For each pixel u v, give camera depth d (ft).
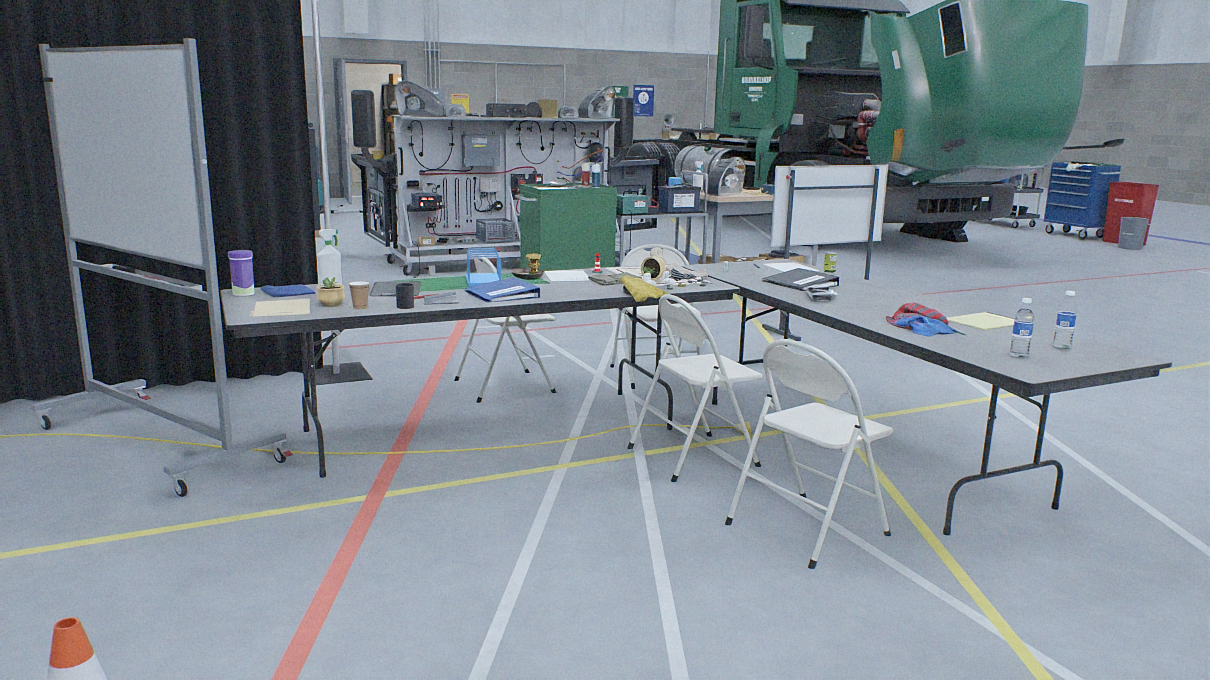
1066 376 10.704
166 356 17.057
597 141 31.686
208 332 17.143
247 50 16.288
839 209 22.199
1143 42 57.792
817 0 37.384
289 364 18.119
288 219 17.330
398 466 13.937
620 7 53.894
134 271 14.350
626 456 14.498
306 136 17.191
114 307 16.541
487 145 29.645
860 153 36.430
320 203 43.607
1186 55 55.471
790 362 11.391
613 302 14.567
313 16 16.621
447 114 28.404
